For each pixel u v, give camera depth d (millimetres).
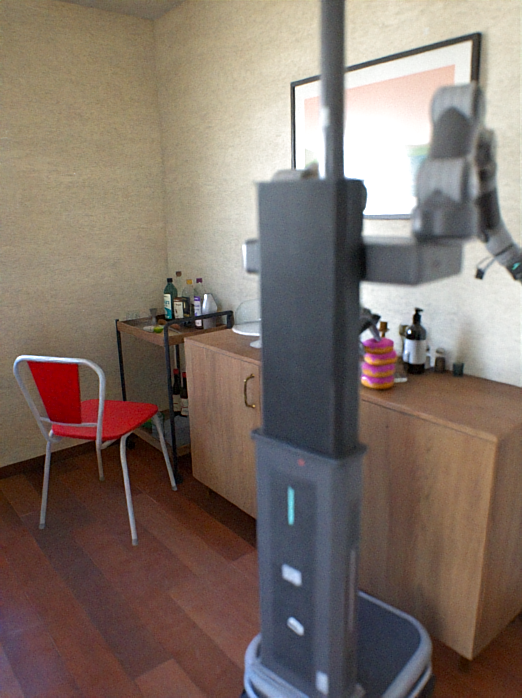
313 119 2135
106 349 3122
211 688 1563
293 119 2210
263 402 1147
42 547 2258
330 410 1029
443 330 1866
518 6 1475
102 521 2449
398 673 1309
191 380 2464
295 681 1248
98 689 1562
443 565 1521
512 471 1424
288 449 1103
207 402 2387
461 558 1468
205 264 2960
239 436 2234
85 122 2806
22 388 2163
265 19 2263
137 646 1725
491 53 1560
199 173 2850
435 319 1884
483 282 1718
